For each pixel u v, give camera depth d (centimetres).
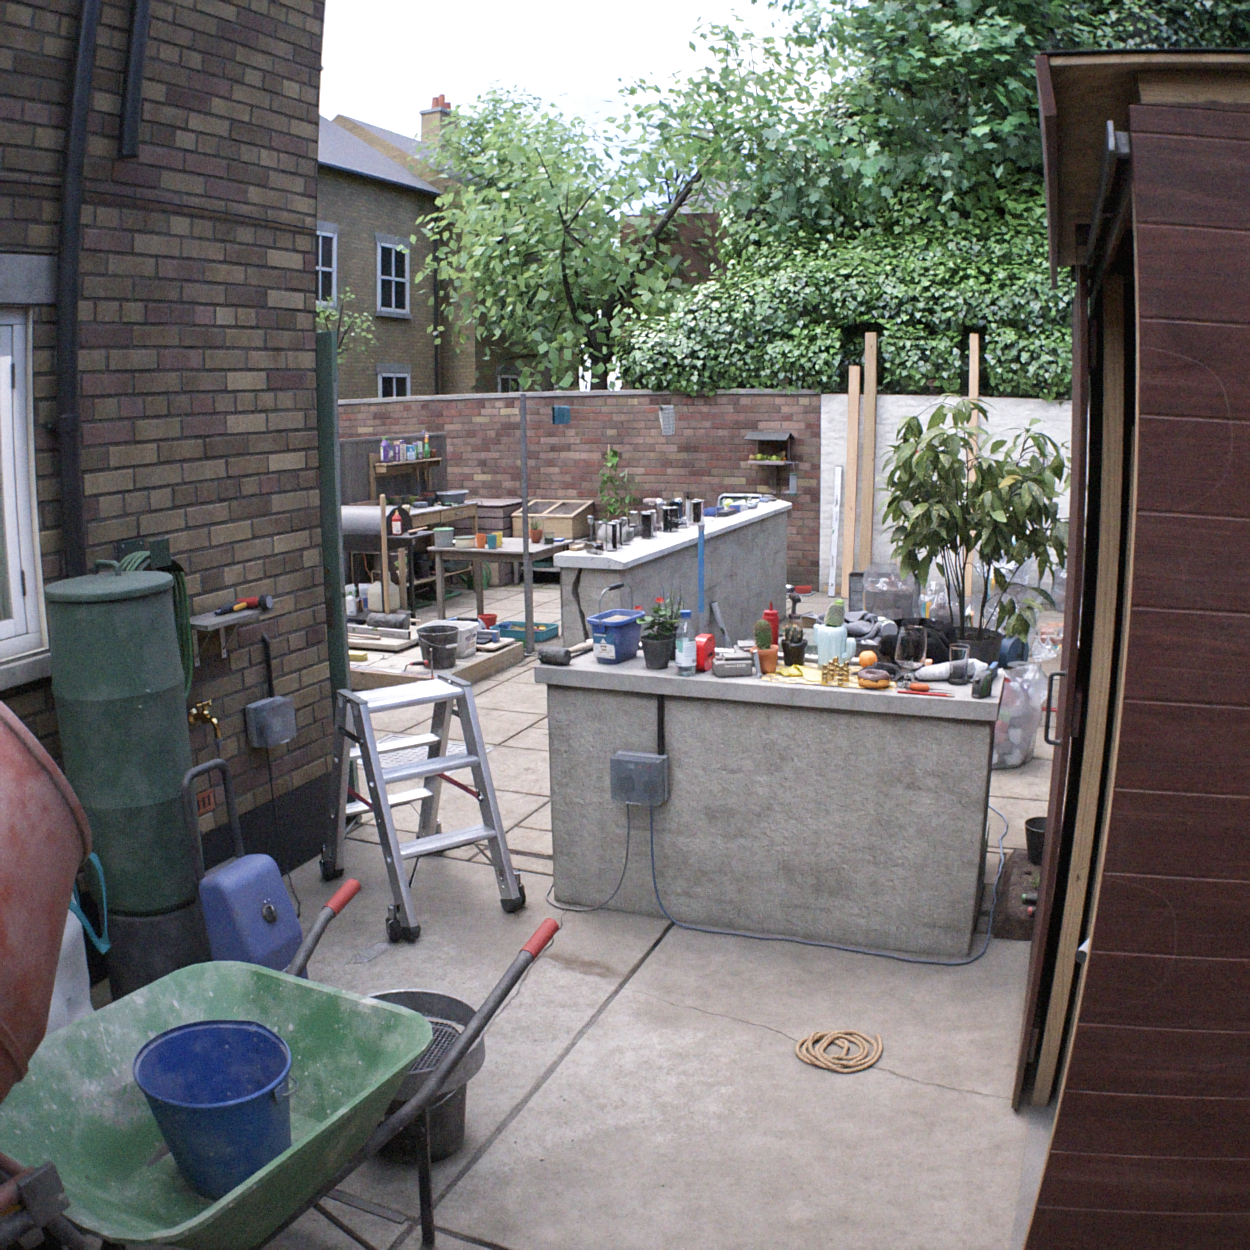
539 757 544.0
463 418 1123.2
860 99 992.6
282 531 389.8
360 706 351.5
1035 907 342.5
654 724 355.8
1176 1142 138.2
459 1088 232.0
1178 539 125.9
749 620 799.8
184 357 332.8
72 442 281.8
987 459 584.2
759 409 1011.9
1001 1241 199.9
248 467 368.9
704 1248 205.9
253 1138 167.8
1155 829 133.0
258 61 342.6
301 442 396.0
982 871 361.6
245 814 378.2
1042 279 889.7
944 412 637.8
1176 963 134.6
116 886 271.0
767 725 342.1
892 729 328.1
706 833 356.5
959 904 330.0
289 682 399.1
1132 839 134.4
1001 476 591.0
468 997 313.8
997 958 330.1
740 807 350.5
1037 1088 248.0
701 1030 296.3
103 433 302.7
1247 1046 132.2
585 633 576.2
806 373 974.6
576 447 1084.1
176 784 277.7
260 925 275.9
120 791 265.8
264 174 357.2
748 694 338.9
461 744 564.8
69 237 269.6
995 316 913.1
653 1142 245.0
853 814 337.2
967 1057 275.3
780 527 870.3
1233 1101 134.1
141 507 321.4
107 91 279.8
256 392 369.7
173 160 313.3
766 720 342.0
